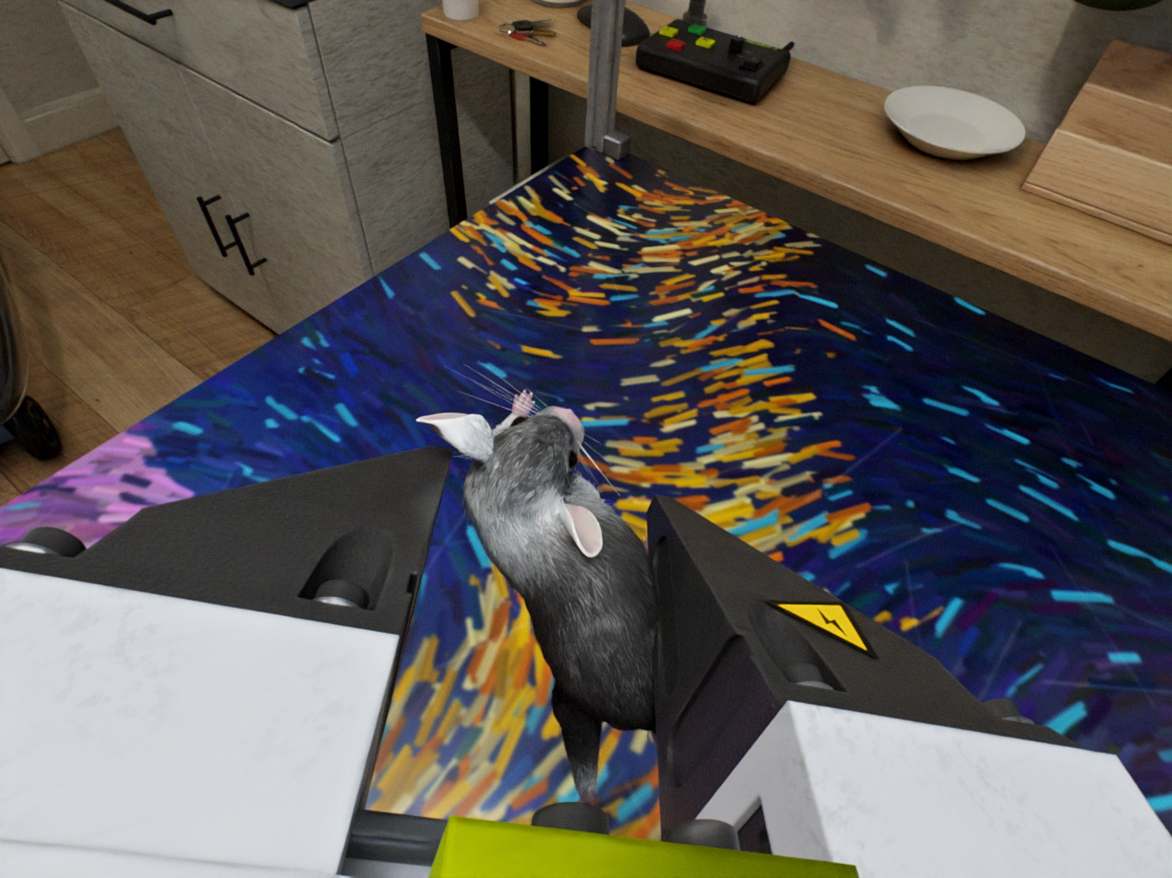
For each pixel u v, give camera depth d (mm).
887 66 767
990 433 437
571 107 1076
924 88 717
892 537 383
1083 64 661
